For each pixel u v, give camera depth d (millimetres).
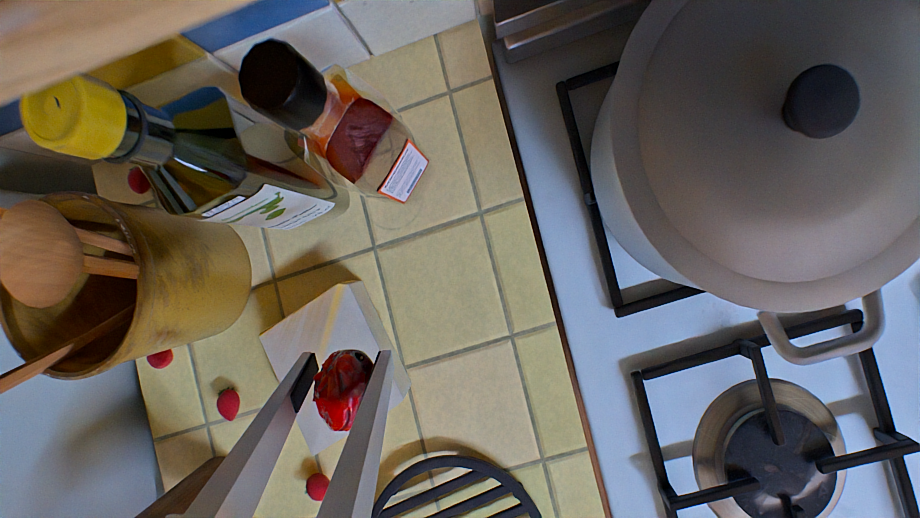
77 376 356
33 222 234
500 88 561
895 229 306
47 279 241
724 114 310
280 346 459
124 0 95
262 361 509
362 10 405
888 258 309
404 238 491
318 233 502
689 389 494
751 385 484
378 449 231
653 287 500
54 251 244
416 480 488
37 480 431
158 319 378
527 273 475
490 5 461
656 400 499
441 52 487
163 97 441
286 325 458
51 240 242
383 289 493
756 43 308
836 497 473
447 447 484
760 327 486
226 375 515
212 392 516
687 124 315
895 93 298
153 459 557
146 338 376
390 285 492
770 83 306
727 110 310
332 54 460
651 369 484
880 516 471
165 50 375
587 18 468
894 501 469
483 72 482
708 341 492
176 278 391
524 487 474
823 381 478
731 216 312
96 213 406
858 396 474
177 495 435
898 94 298
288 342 458
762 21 308
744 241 313
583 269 509
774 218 307
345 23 421
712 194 313
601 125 401
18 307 378
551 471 471
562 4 448
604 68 491
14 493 411
